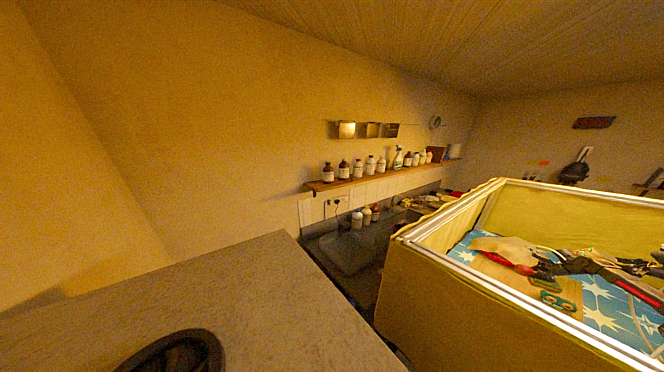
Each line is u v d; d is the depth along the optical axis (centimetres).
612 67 114.2
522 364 31.1
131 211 58.0
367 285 86.4
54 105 40.4
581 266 66.7
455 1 56.9
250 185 86.3
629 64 109.2
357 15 63.7
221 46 61.7
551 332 26.8
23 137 31.1
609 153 161.9
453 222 94.6
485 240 114.8
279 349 16.5
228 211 84.6
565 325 27.1
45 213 30.5
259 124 78.4
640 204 79.4
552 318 28.2
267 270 26.0
